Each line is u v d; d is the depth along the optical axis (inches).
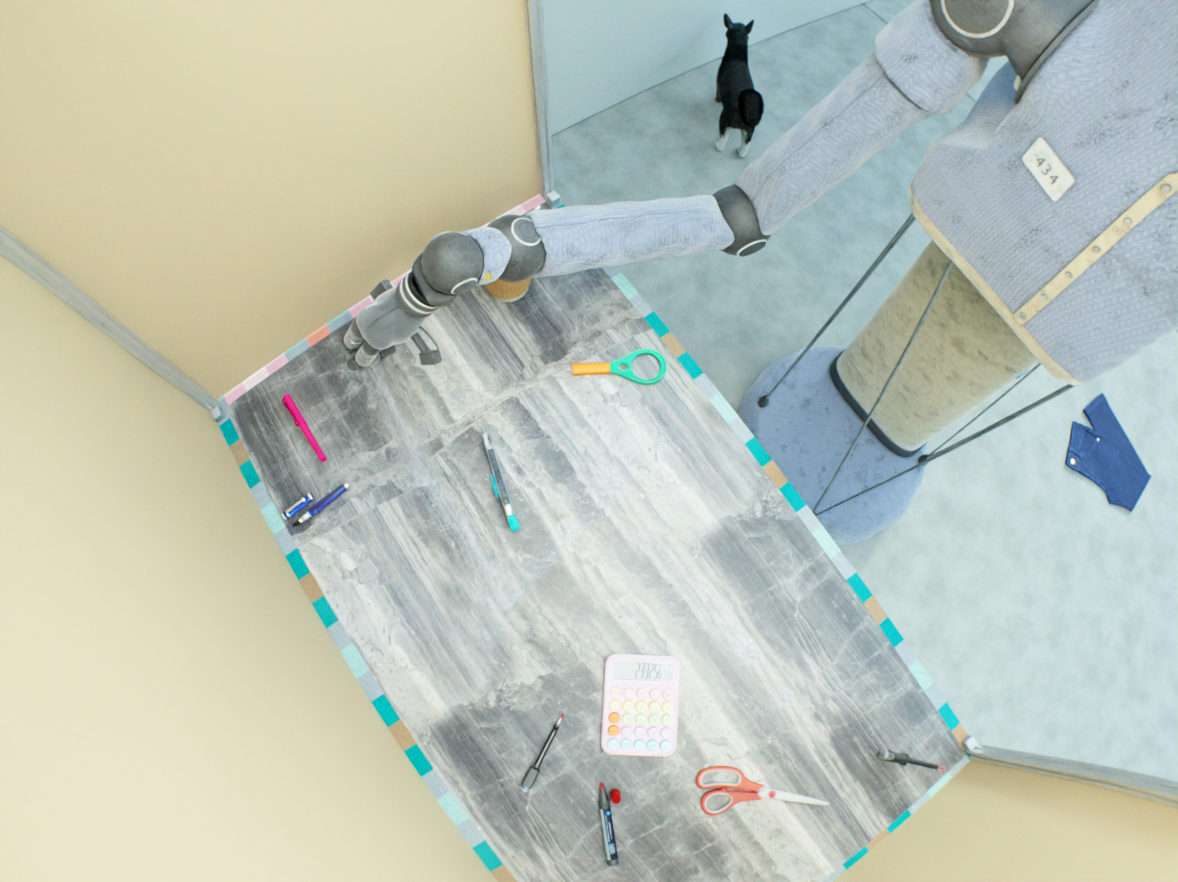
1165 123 20.13
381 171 36.65
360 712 36.26
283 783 22.86
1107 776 24.71
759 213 40.91
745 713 39.09
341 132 32.18
